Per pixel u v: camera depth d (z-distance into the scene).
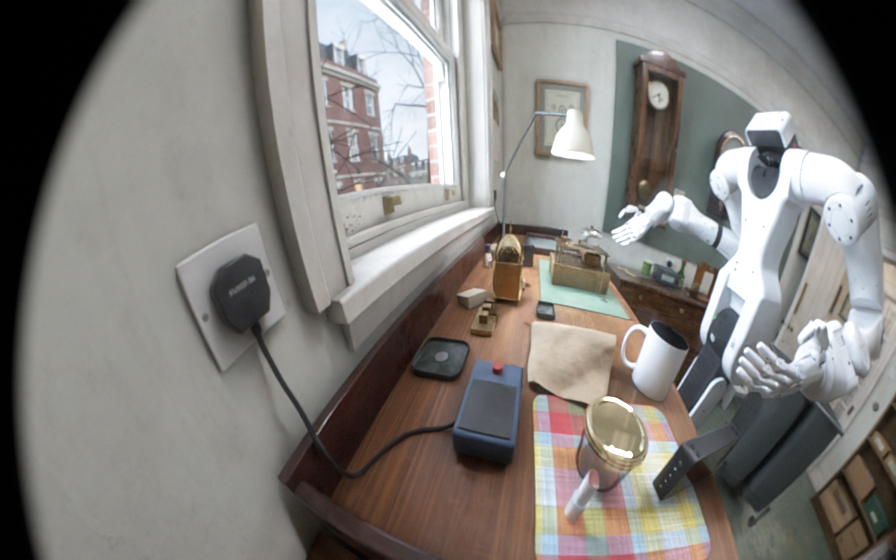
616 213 1.310
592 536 0.194
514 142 1.299
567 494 0.230
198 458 0.104
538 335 0.399
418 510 0.233
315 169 0.168
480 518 0.225
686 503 0.187
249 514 0.154
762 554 0.497
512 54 0.906
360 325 0.301
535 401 0.332
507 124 1.233
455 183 0.932
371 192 0.420
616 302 0.584
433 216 0.695
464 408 0.276
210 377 0.116
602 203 1.328
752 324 0.275
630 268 1.461
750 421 0.672
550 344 0.367
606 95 0.872
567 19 0.628
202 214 0.082
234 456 0.141
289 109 0.107
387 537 0.159
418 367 0.401
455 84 0.666
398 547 0.154
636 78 0.686
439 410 0.334
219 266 0.105
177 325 0.081
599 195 1.305
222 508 0.124
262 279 0.135
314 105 0.135
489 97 0.763
